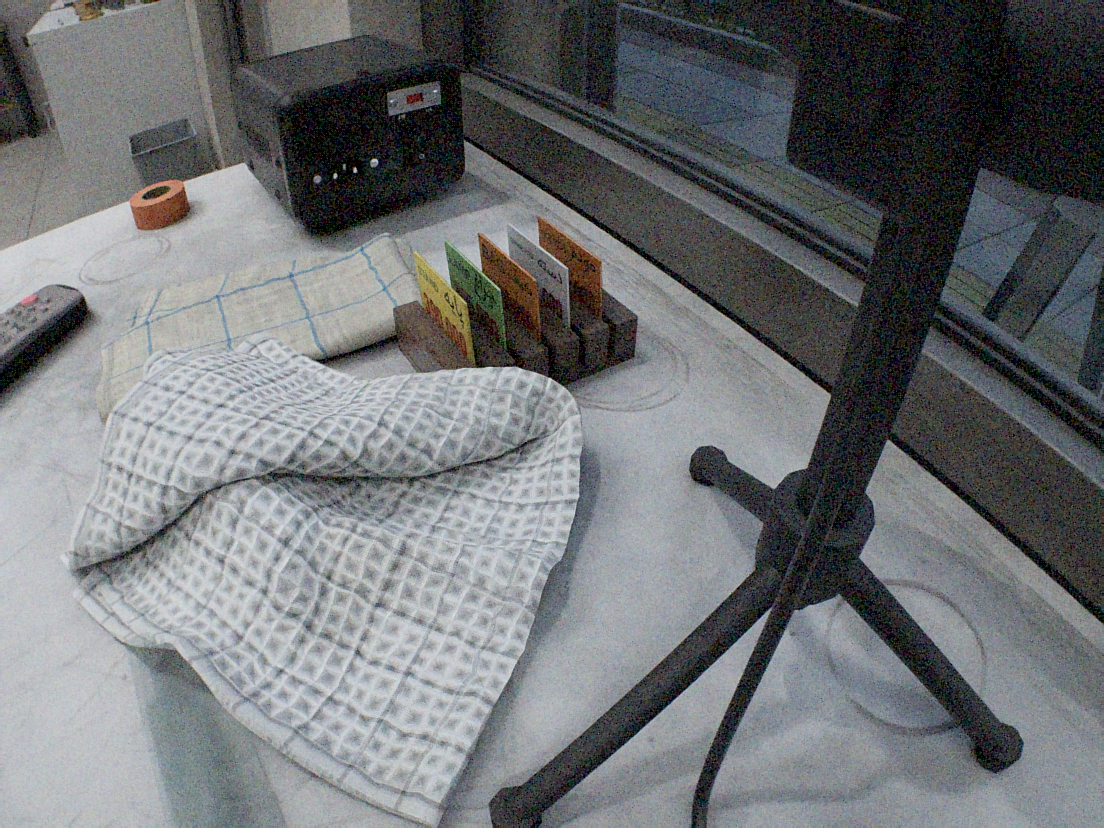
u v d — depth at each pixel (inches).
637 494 11.62
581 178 18.61
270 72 17.43
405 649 9.00
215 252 17.97
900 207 3.68
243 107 18.16
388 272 15.50
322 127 16.09
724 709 8.75
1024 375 10.46
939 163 3.44
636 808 7.76
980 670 8.89
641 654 9.41
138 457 9.12
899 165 3.57
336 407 11.20
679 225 15.87
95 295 16.56
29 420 12.80
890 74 3.31
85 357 14.47
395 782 7.64
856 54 3.41
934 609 9.76
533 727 8.59
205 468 8.96
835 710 8.64
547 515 10.74
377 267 15.78
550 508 10.81
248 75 17.58
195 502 9.53
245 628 8.76
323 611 8.98
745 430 12.77
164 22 74.20
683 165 16.33
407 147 17.76
